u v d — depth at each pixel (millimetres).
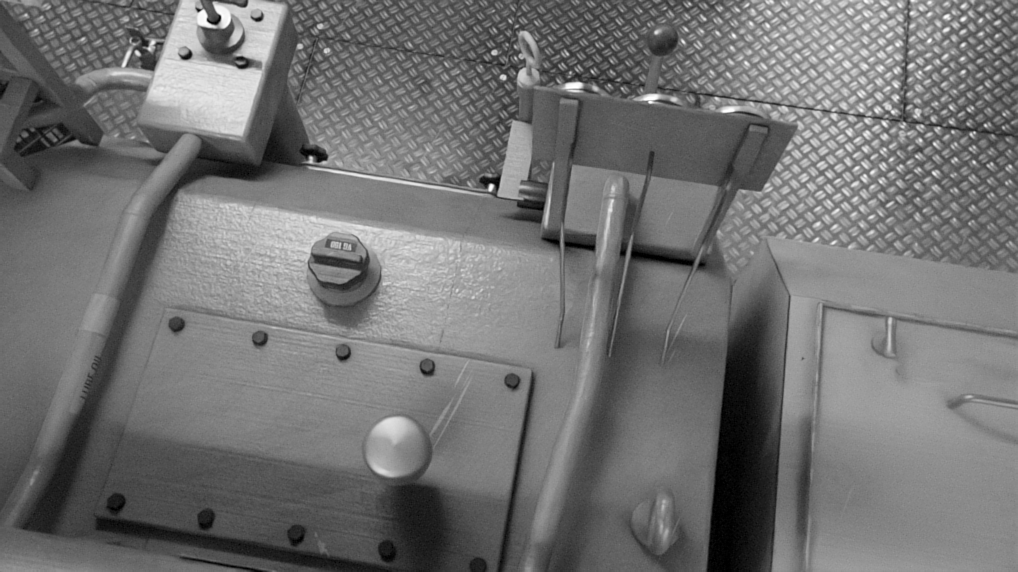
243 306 1260
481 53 2363
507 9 2411
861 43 2362
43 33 2389
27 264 1284
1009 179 2219
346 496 1150
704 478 1171
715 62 2346
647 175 1050
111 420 1204
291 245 1292
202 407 1192
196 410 1191
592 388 1148
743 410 1532
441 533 1133
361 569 1133
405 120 2292
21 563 948
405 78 2336
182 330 1231
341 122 2291
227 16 1397
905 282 1466
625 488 1167
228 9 1451
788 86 2318
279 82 1469
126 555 977
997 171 2227
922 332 1328
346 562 1137
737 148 1028
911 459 1262
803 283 1406
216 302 1262
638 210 1112
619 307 1206
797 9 2402
